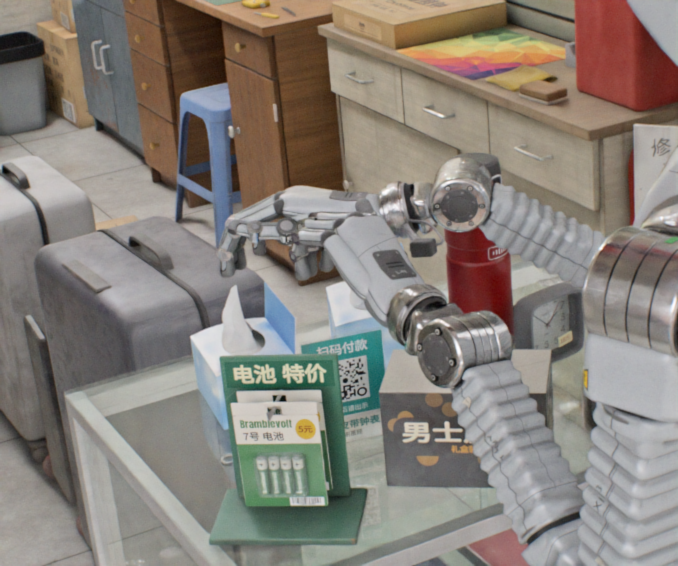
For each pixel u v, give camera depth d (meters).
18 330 3.559
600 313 1.176
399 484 1.632
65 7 6.146
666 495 1.240
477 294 1.867
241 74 4.513
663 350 1.154
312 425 1.529
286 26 4.284
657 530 1.248
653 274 1.150
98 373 2.821
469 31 4.001
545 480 1.385
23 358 3.587
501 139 3.550
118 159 5.836
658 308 1.142
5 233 3.470
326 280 4.606
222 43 5.135
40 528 3.442
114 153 5.908
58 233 3.532
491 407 1.411
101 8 5.676
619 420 1.205
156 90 5.213
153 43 5.119
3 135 6.237
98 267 2.849
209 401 1.829
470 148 3.687
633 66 3.251
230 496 1.628
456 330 1.432
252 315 2.740
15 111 6.208
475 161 1.735
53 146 6.056
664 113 3.280
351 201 1.730
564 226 1.710
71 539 3.390
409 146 4.004
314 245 1.650
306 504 1.573
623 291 1.160
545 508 1.368
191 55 5.096
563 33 3.870
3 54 6.080
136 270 2.821
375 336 1.682
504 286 1.875
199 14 5.063
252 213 1.743
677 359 1.157
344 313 1.876
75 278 2.824
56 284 2.894
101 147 5.992
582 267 1.715
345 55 4.151
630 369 1.179
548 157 3.373
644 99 3.277
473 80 3.606
